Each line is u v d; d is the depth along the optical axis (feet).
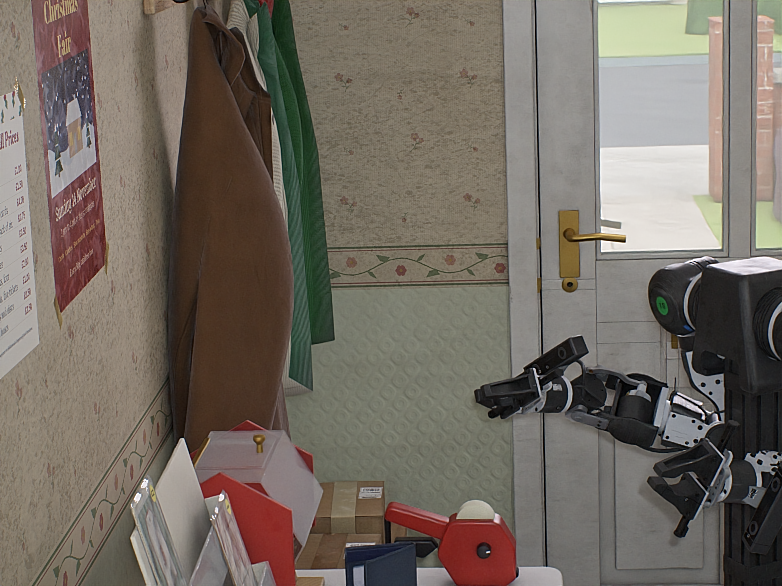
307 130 12.305
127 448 8.786
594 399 9.270
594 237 12.721
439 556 9.283
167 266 9.908
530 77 12.663
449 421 13.283
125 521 8.706
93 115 8.216
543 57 12.684
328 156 12.909
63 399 7.570
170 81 10.119
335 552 11.778
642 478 13.323
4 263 6.726
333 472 13.418
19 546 6.854
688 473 7.846
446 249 13.007
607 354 13.119
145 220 9.343
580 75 12.696
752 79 12.649
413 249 13.020
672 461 7.708
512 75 12.667
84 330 7.966
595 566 13.474
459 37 12.676
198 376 9.629
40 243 7.259
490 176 12.875
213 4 11.657
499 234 12.962
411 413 13.286
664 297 9.033
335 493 12.686
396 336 13.167
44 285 7.306
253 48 10.884
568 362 9.231
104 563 8.247
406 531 12.860
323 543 11.944
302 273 11.247
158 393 9.577
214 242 9.627
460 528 9.237
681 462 7.711
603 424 9.238
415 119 12.817
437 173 12.892
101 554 8.192
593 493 13.352
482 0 12.611
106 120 8.495
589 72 12.688
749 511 8.773
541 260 12.997
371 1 12.656
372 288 13.099
